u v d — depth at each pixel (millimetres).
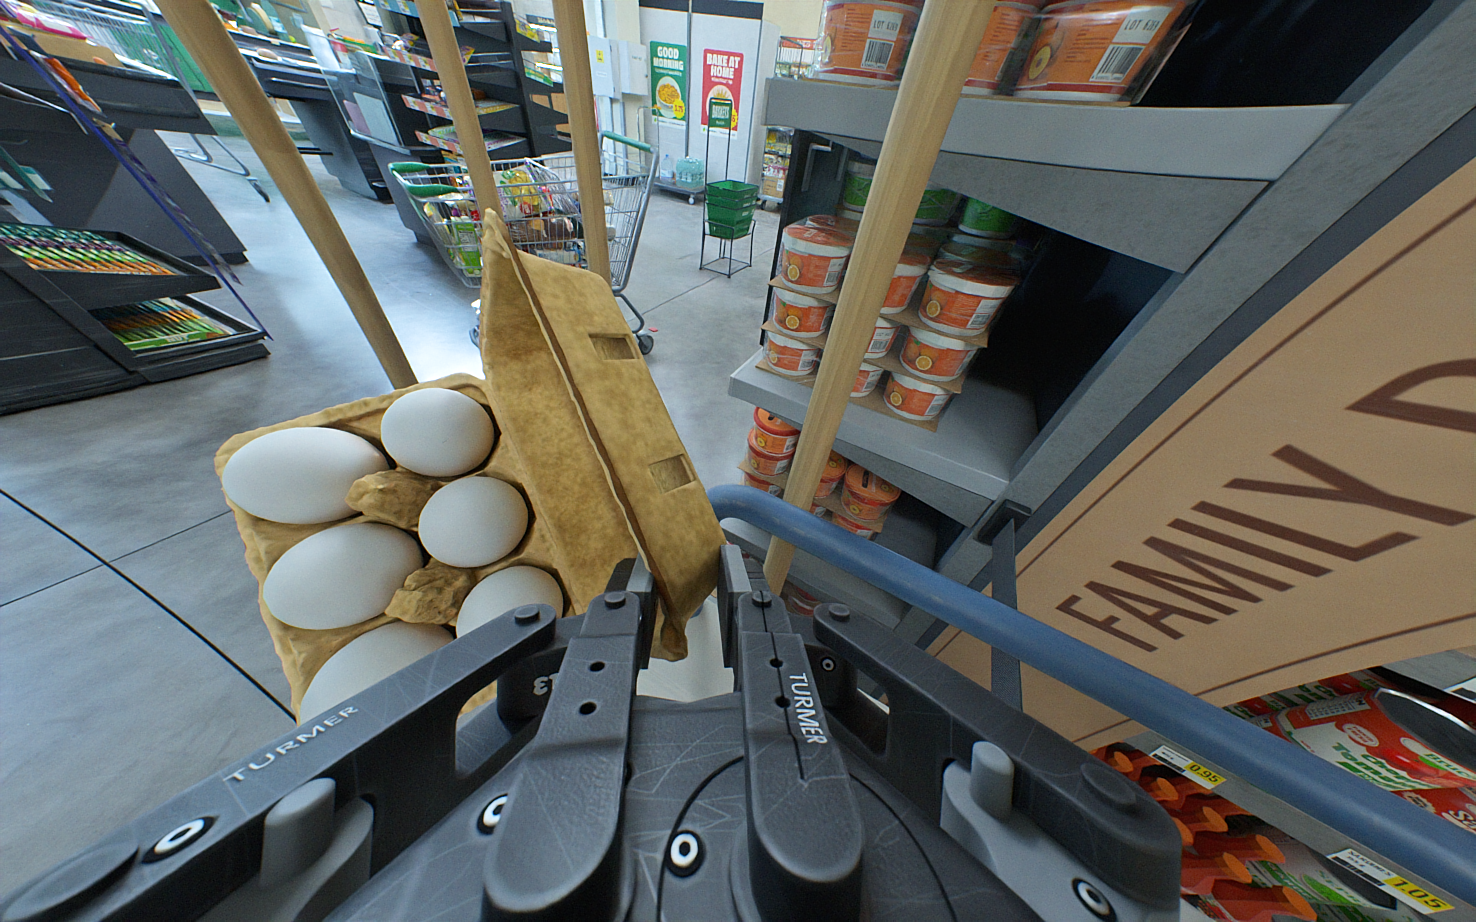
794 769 50
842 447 610
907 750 78
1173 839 55
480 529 178
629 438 135
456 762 79
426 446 181
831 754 52
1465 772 527
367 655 163
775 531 282
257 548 178
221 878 51
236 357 1936
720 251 3942
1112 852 56
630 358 162
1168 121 319
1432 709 566
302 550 165
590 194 423
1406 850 196
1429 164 293
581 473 216
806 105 411
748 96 5254
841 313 229
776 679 69
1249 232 328
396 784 65
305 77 3484
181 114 2072
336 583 163
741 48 5041
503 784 56
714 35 5107
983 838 59
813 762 51
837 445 612
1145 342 384
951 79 162
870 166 660
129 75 1964
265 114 342
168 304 1987
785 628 92
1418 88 281
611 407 135
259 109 340
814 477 306
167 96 2041
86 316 1636
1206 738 211
